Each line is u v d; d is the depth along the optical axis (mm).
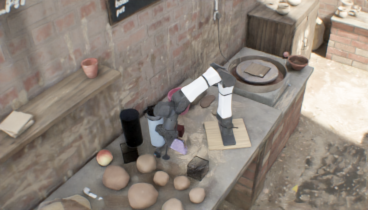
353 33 3566
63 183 1670
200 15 2243
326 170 2584
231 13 2613
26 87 1305
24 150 1395
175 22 2032
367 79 3574
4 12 1105
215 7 2356
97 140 1793
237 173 1647
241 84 2257
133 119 1822
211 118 1987
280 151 2767
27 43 1239
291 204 2362
